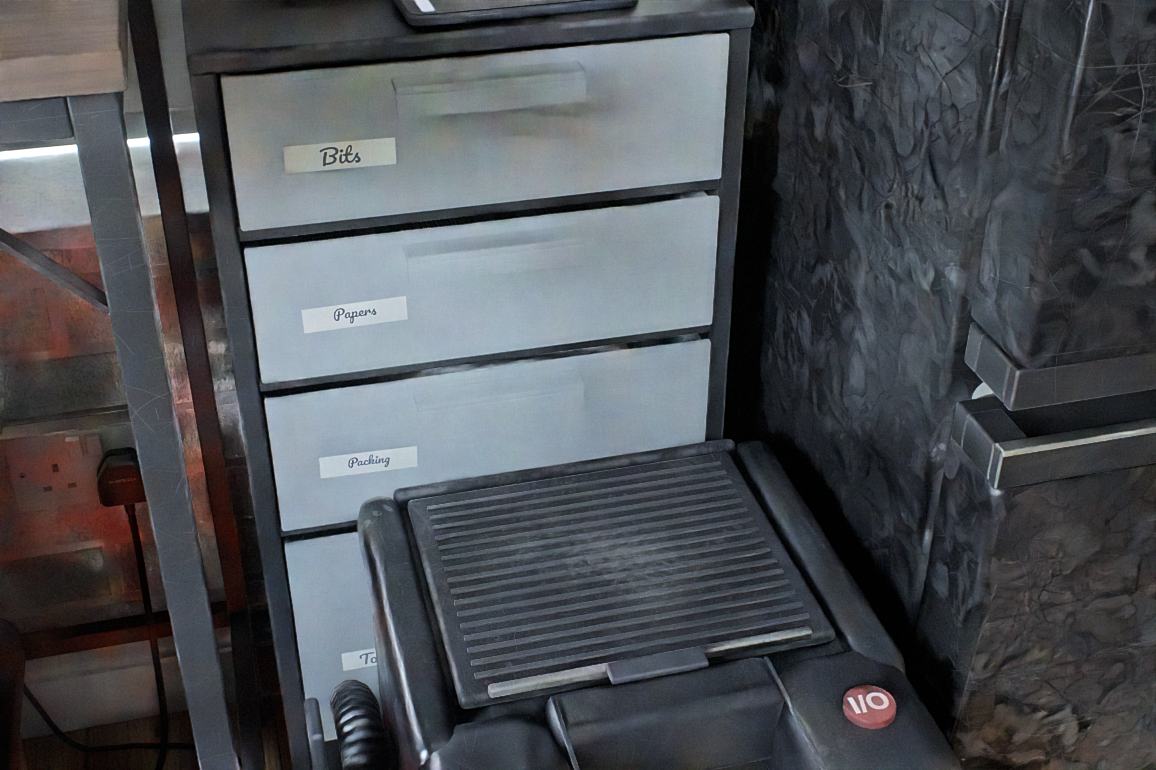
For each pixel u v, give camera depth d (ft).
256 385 3.287
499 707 2.789
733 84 3.190
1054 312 2.444
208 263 4.405
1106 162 2.307
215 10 3.060
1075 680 2.983
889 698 2.725
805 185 3.303
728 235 3.393
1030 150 2.360
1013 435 2.634
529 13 3.012
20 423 4.486
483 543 3.139
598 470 3.387
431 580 3.042
